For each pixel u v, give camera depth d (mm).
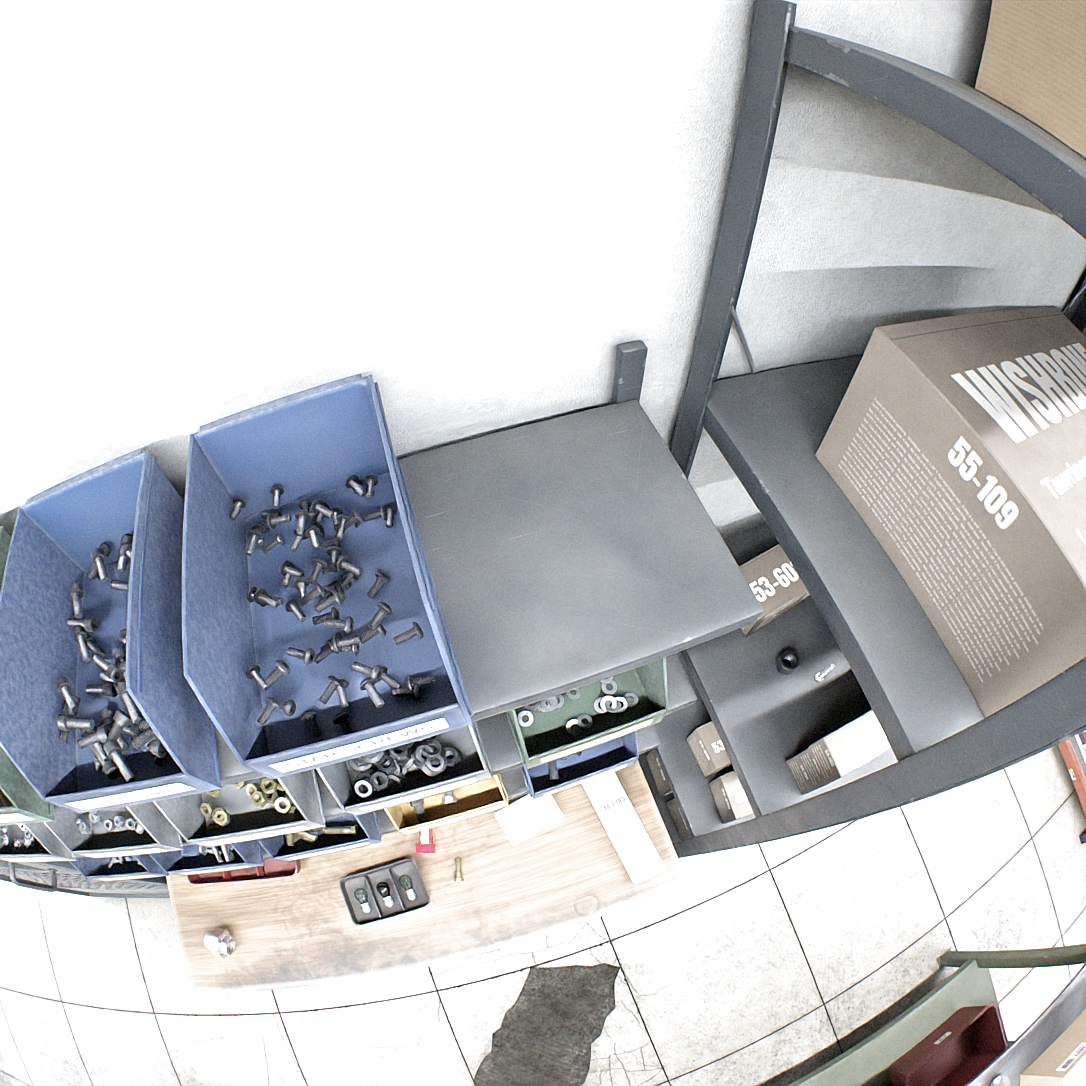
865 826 1701
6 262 229
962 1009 1029
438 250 378
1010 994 1154
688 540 450
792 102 335
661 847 955
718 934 1537
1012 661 326
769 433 530
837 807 466
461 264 394
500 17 245
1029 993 1121
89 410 355
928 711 371
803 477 499
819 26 274
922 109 192
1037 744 229
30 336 281
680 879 918
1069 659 269
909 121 358
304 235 330
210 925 831
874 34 278
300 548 444
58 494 353
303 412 401
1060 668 278
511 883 923
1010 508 305
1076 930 1218
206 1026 1257
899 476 410
